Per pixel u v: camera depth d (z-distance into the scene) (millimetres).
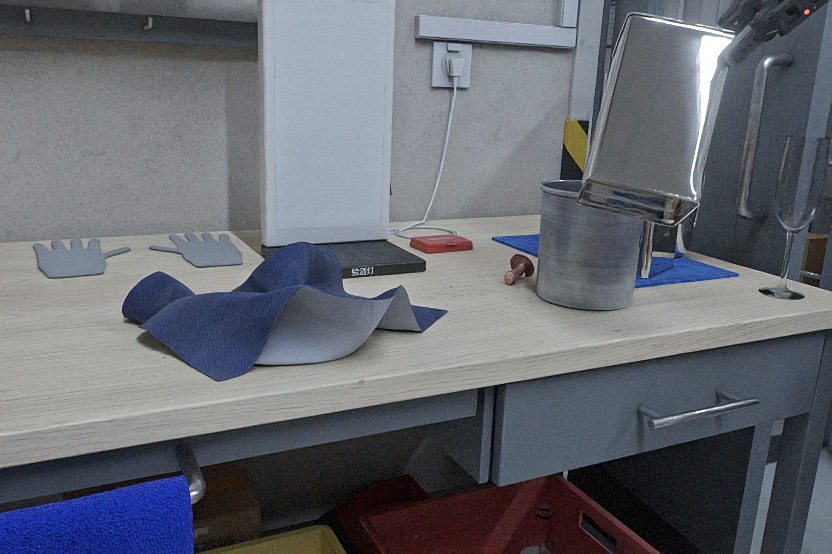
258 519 1178
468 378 722
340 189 1109
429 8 1361
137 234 1233
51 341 730
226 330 682
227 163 1269
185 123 1222
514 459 791
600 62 1546
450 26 1367
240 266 1045
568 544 1327
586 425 827
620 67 735
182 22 1144
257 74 1254
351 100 1082
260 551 1124
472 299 929
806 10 680
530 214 1578
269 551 1131
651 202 804
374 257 1053
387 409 722
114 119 1173
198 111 1227
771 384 957
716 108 724
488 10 1415
